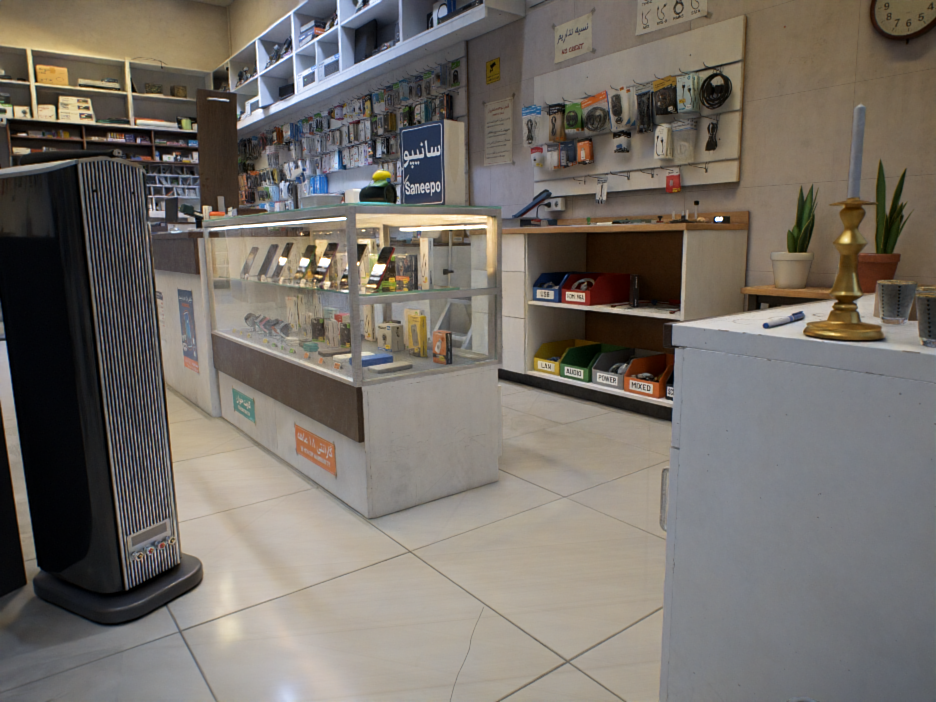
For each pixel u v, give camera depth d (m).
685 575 0.946
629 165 3.490
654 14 3.287
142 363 1.467
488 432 2.214
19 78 6.959
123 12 7.623
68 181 1.305
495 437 2.236
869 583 0.738
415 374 2.001
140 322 1.457
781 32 2.794
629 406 3.157
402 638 1.375
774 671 0.847
